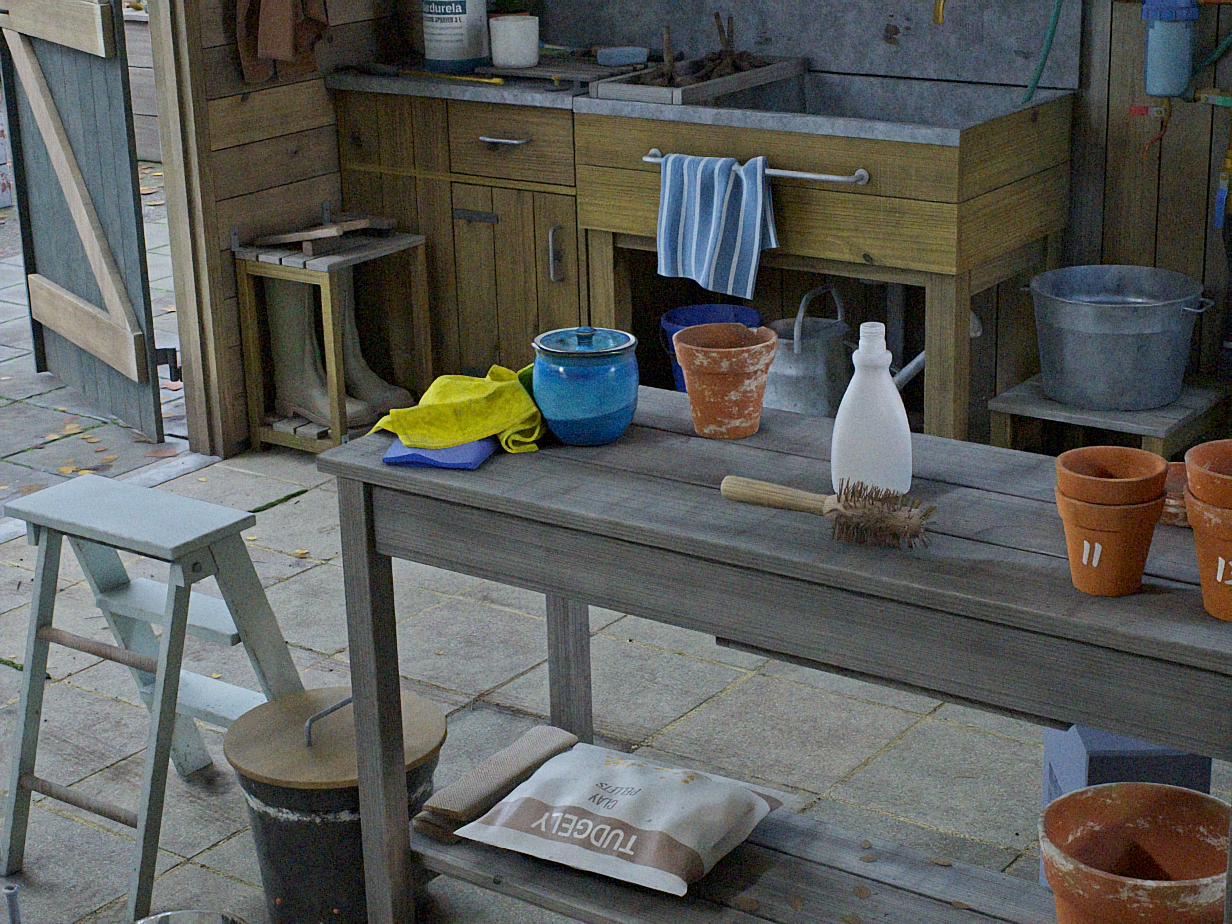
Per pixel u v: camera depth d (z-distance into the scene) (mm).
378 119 5319
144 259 5204
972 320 4664
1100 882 2312
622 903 2698
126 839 3447
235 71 5102
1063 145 4797
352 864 3065
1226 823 2444
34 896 3283
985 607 2177
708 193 4705
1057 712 2177
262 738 3124
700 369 2654
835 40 5108
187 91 5006
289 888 3099
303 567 4567
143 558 4647
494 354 5305
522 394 2681
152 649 3541
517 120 5069
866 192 4543
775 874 2755
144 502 3268
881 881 2734
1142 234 4812
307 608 4348
